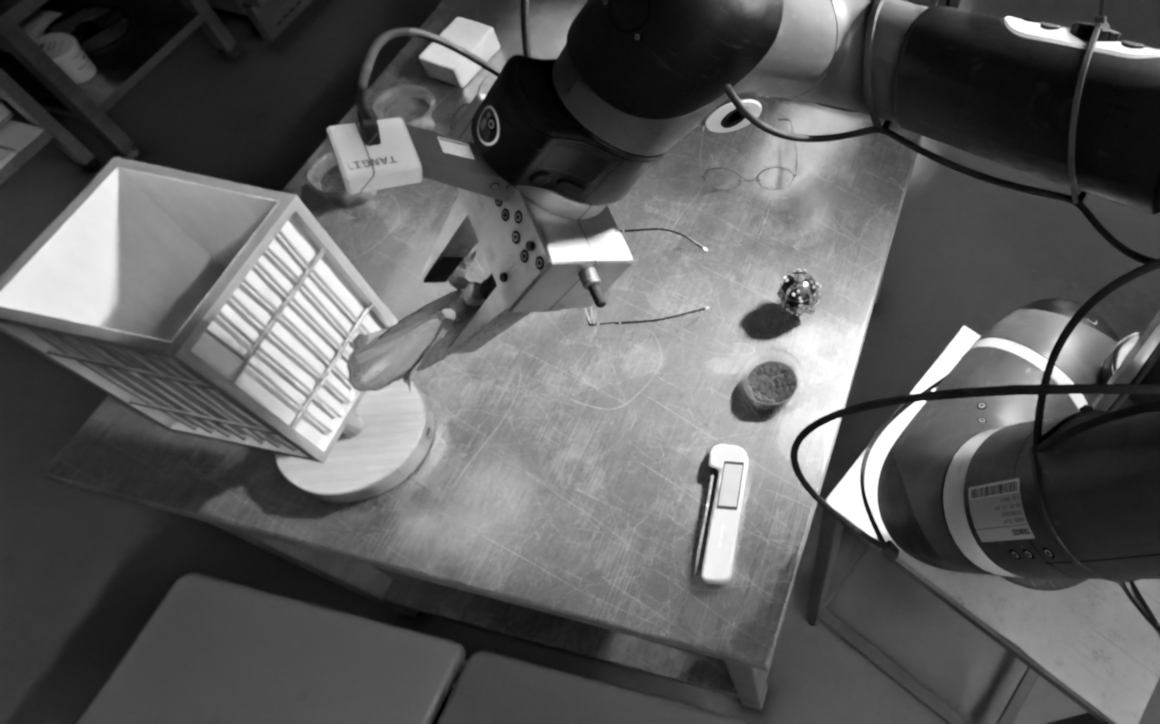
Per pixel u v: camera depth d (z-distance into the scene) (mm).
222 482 882
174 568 1623
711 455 942
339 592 1635
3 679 1493
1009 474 514
